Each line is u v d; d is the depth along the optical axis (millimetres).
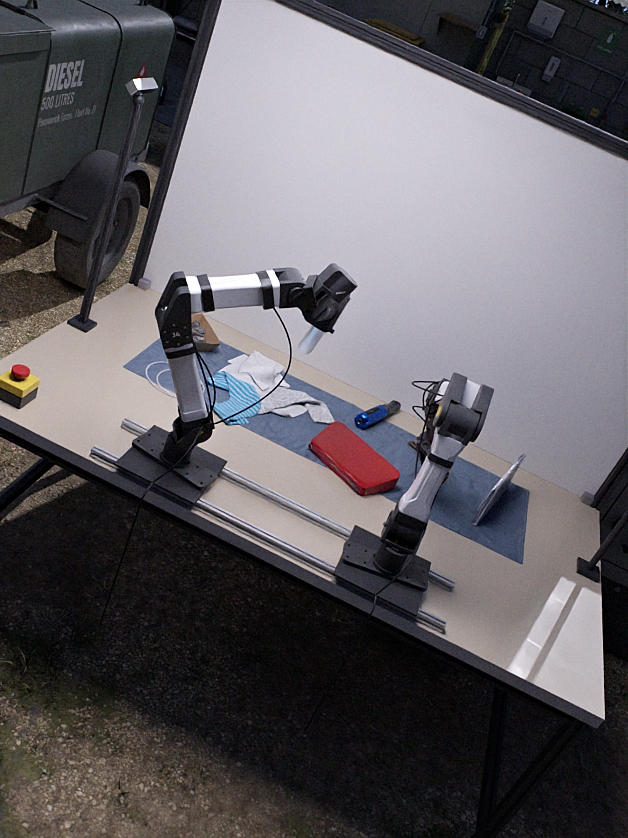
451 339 2427
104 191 3591
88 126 3712
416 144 2225
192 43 9540
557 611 2015
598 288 2252
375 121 2229
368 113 2226
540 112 2088
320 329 1855
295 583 1853
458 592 1938
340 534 1945
